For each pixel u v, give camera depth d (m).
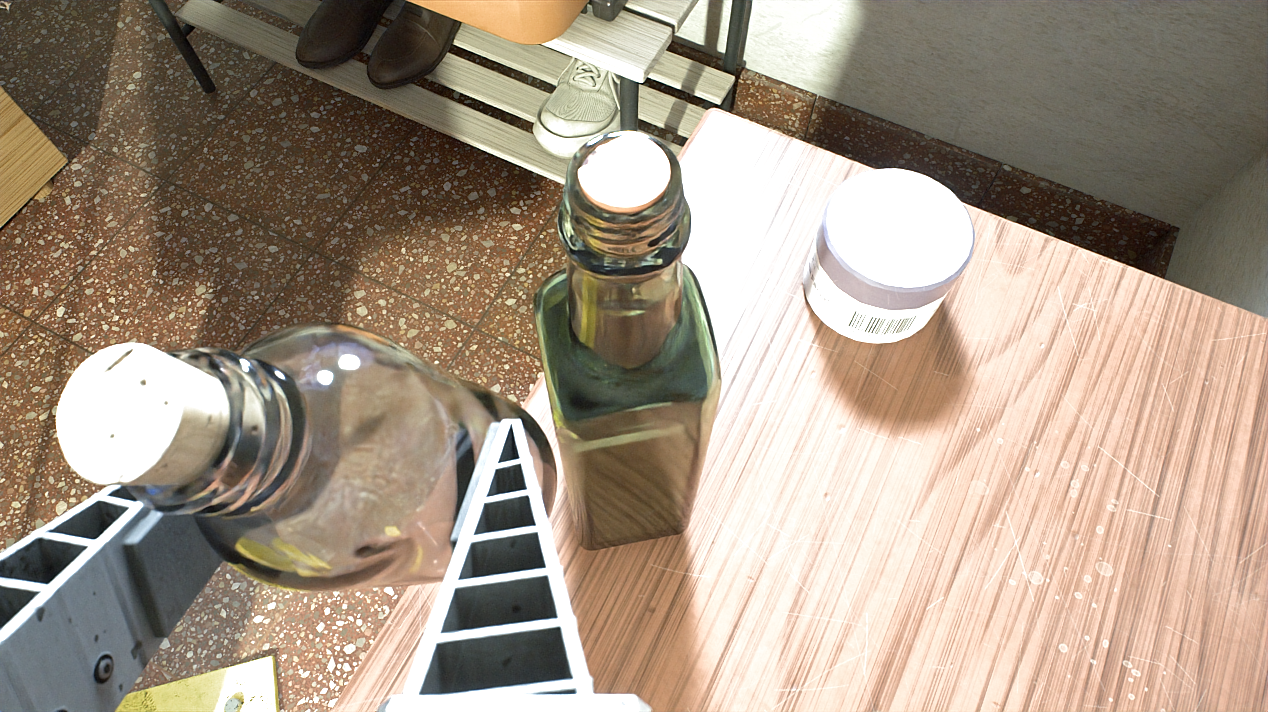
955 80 1.233
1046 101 1.191
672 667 0.325
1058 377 0.375
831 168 0.426
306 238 1.378
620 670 0.325
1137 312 0.388
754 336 0.386
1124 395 0.371
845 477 0.357
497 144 1.284
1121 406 0.369
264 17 1.592
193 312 1.321
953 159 1.339
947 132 1.316
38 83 1.527
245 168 1.440
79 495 1.196
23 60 1.552
